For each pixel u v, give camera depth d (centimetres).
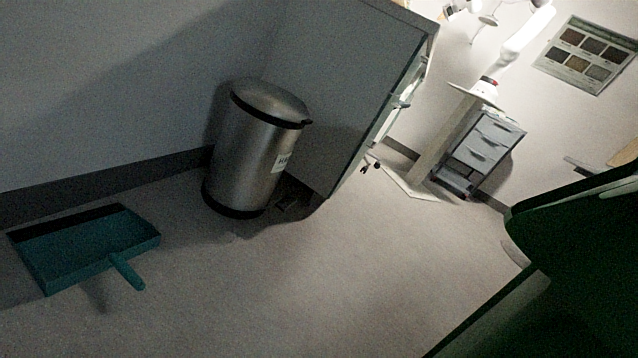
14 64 46.9
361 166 212.8
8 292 51.7
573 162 188.6
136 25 60.5
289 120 80.3
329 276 94.4
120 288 61.2
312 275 91.1
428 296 110.4
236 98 79.2
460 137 260.8
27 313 50.4
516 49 167.9
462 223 207.1
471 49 264.2
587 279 32.2
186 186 100.2
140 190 88.4
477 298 126.1
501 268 168.3
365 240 124.5
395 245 133.1
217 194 93.5
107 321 54.9
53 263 59.0
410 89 241.4
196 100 90.5
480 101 190.1
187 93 85.2
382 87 97.4
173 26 68.3
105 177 75.9
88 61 56.4
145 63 67.5
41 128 56.0
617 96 231.7
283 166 95.3
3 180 55.4
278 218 109.0
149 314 59.4
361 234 127.4
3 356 44.6
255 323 68.4
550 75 245.4
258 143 82.3
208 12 74.9
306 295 83.0
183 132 93.9
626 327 26.6
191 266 73.7
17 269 55.4
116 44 59.2
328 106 107.8
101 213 74.3
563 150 257.1
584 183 43.3
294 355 66.1
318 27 100.7
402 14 87.6
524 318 37.3
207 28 77.7
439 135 207.7
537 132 261.4
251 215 99.8
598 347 29.0
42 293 54.0
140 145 80.9
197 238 82.5
